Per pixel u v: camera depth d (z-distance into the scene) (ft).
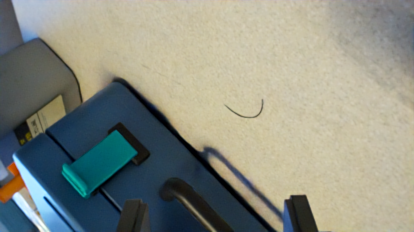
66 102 1.919
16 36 3.227
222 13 0.949
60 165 1.361
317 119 0.931
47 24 1.759
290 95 0.948
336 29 0.757
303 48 0.839
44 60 1.861
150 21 1.181
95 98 1.486
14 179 2.306
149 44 1.259
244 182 1.343
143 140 1.438
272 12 0.841
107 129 1.434
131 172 1.387
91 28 1.479
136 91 1.521
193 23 1.046
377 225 0.998
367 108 0.813
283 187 1.195
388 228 0.976
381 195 0.928
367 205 0.981
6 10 3.013
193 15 1.027
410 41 0.671
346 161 0.944
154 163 1.411
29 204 2.497
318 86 0.870
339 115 0.876
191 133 1.406
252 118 1.105
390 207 0.930
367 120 0.830
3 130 1.723
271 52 0.910
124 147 1.373
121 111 1.468
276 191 1.235
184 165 1.424
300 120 0.973
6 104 1.740
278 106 1.000
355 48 0.752
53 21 1.692
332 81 0.836
